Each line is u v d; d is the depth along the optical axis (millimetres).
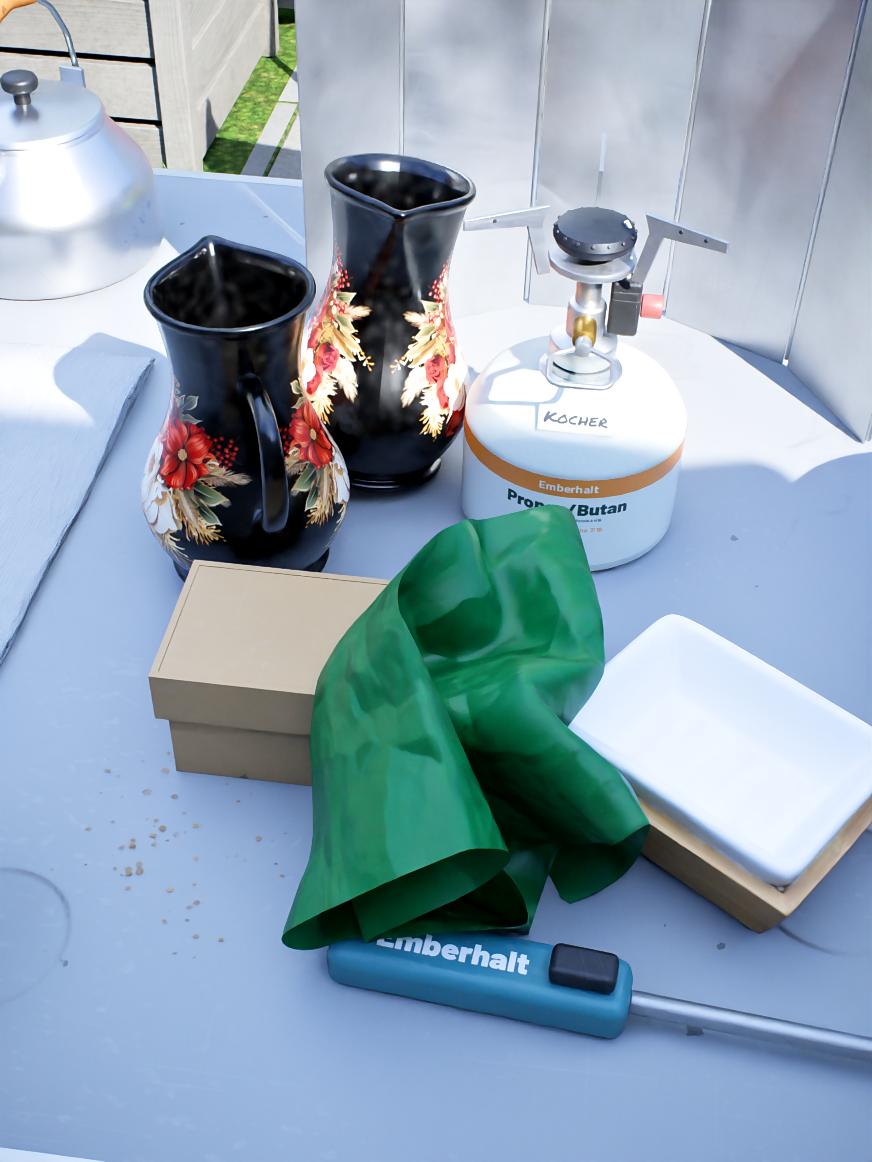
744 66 755
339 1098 488
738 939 540
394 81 747
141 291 880
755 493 746
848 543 718
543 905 549
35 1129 477
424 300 676
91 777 591
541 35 769
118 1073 493
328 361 685
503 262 855
